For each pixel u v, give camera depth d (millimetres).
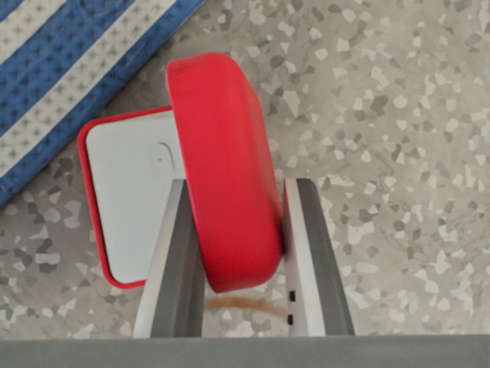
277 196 138
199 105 103
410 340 64
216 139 103
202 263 112
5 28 163
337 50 171
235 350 63
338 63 171
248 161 104
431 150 172
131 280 149
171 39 169
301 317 88
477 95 173
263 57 170
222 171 103
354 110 171
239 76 107
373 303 169
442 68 173
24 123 161
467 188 172
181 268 91
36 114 161
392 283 169
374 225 170
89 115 161
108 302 164
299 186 119
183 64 105
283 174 169
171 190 116
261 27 170
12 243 163
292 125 170
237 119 104
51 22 164
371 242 169
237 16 170
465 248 171
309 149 170
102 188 151
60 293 164
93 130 152
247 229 102
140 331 78
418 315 169
